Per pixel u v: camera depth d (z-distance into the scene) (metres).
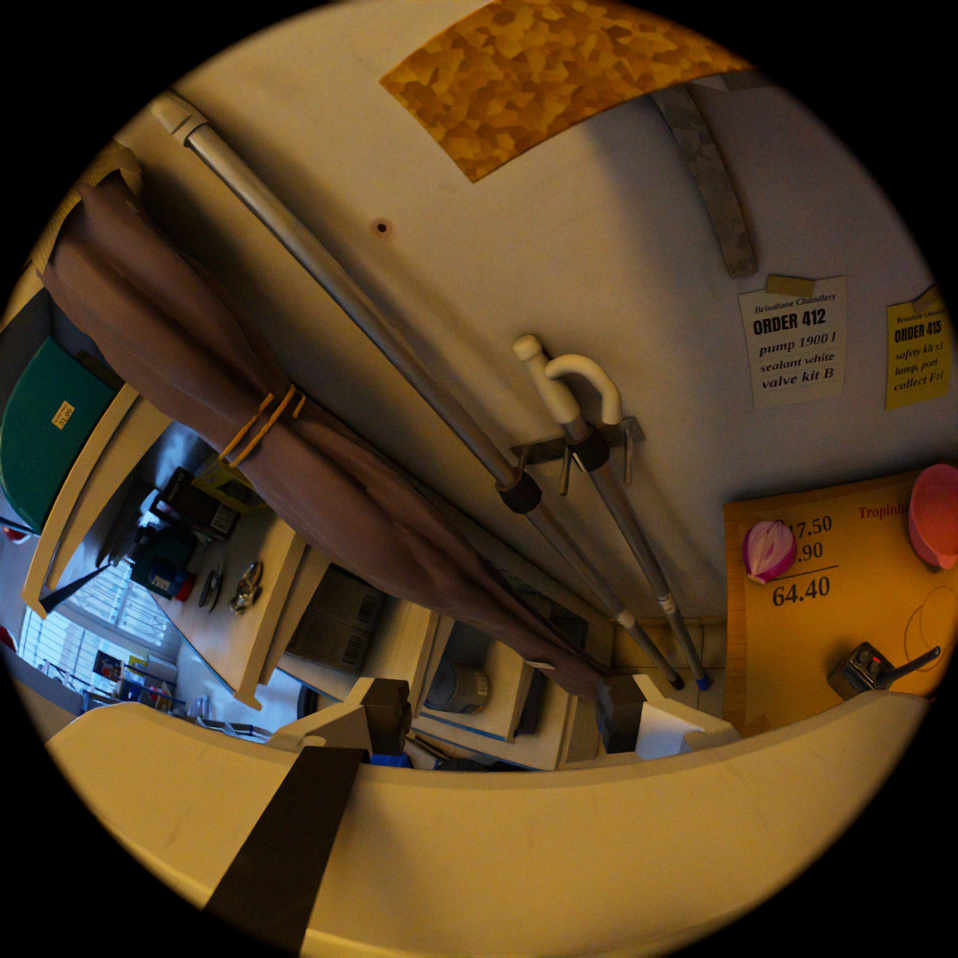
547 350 0.368
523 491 0.431
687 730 0.074
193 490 0.668
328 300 0.364
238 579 0.559
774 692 0.328
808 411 0.327
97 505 0.298
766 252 0.215
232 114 0.182
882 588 0.287
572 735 0.942
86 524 0.284
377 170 0.237
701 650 1.040
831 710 0.054
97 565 0.843
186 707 3.387
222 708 2.773
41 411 0.249
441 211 0.263
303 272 0.335
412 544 0.413
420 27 0.130
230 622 0.498
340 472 0.364
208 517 0.687
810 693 0.297
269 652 0.433
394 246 0.299
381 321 0.309
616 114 0.169
